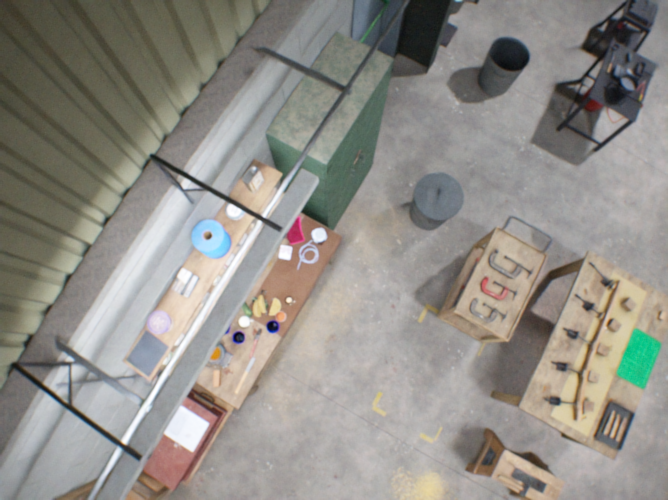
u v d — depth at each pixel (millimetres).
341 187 3576
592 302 3577
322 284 4392
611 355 3477
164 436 3384
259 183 2742
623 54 4212
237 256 1882
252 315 3464
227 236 2593
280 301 3490
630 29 4850
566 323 3538
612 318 3496
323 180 2970
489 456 3954
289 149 2785
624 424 3318
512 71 4367
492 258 3621
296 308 3478
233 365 3379
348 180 3708
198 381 3350
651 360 3460
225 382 3350
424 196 4027
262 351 3405
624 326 3530
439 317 4091
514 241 3673
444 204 4005
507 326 3513
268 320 3456
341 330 4291
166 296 2616
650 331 3520
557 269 4242
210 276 2644
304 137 2731
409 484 3969
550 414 3374
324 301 4354
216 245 2482
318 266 3553
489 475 3458
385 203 4584
